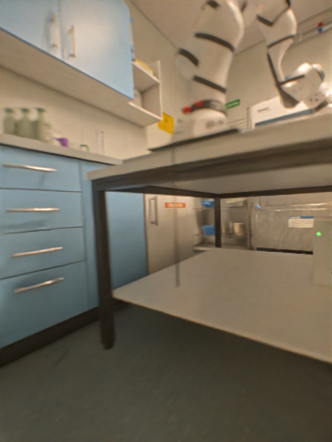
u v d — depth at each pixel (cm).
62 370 78.7
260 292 88.1
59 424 58.5
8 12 96.3
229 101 275.5
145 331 102.5
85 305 103.5
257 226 207.9
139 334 100.1
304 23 221.7
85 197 102.6
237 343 91.2
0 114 119.4
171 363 80.5
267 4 76.3
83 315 107.8
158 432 55.6
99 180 82.3
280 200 193.8
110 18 140.4
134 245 128.9
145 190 107.3
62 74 127.1
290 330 60.4
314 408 60.8
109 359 83.8
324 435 53.6
